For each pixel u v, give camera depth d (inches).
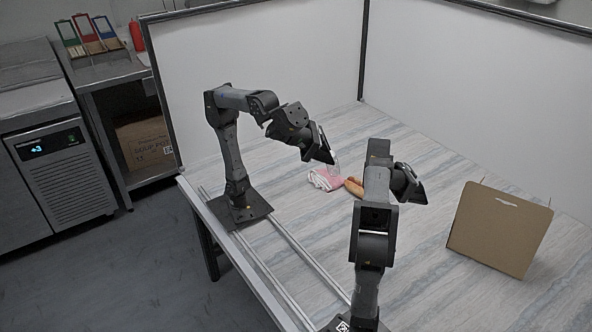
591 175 50.72
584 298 44.55
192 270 84.73
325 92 77.28
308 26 67.31
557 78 49.89
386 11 69.21
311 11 66.17
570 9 66.22
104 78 79.99
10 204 78.54
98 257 88.03
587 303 44.03
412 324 42.48
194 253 88.51
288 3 62.89
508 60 54.32
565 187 54.14
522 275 45.93
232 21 58.86
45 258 88.03
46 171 79.80
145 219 97.49
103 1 95.57
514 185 60.64
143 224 96.11
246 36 61.42
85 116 106.33
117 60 87.63
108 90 106.48
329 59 73.71
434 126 69.73
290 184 61.84
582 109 48.77
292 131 37.75
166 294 79.99
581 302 44.15
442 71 64.07
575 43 46.77
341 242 52.05
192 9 54.27
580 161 51.23
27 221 82.19
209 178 63.43
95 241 91.90
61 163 80.74
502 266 46.99
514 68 54.03
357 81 81.06
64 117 78.51
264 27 62.49
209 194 59.05
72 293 80.51
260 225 54.82
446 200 58.20
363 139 71.72
